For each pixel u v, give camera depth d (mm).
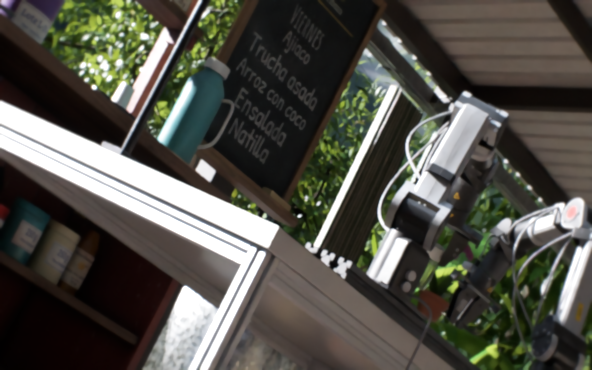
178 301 4315
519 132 8550
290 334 3247
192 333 4234
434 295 7676
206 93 3512
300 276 2069
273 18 3929
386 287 2207
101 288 3591
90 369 3490
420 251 2264
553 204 9046
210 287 3223
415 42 7668
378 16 4225
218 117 3871
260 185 4054
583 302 2737
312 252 2205
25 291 3740
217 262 2628
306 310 2104
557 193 9045
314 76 4104
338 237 7882
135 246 3037
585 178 8855
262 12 3893
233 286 2016
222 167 3816
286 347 3463
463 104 2465
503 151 8576
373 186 8016
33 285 3755
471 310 3072
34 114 3622
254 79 3934
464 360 2411
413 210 2290
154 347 4292
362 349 2208
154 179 2207
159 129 14053
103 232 3678
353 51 4198
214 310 4224
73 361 3539
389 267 2256
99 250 3657
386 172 8068
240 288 2017
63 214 3768
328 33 4102
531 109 7900
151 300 3465
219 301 3264
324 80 4139
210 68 3549
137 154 3441
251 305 2011
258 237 2013
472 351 13475
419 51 7714
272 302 2745
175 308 4310
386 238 2294
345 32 4153
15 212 3299
